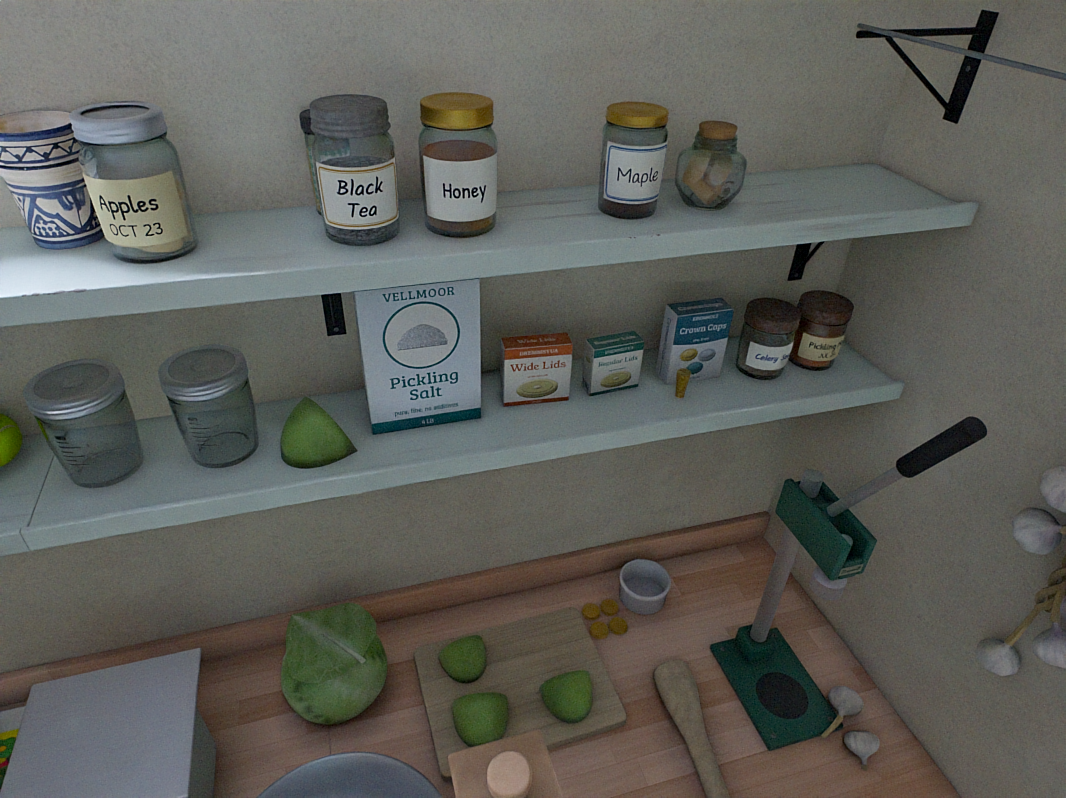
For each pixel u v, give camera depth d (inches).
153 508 30.21
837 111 37.27
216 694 44.16
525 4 30.09
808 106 36.62
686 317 37.16
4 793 32.03
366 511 43.59
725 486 52.26
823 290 41.01
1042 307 31.83
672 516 52.47
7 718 42.20
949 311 36.57
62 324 32.09
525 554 50.14
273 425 35.60
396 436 35.17
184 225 27.00
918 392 39.28
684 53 33.21
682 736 42.82
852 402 39.34
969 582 37.87
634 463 48.06
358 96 27.78
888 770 41.59
